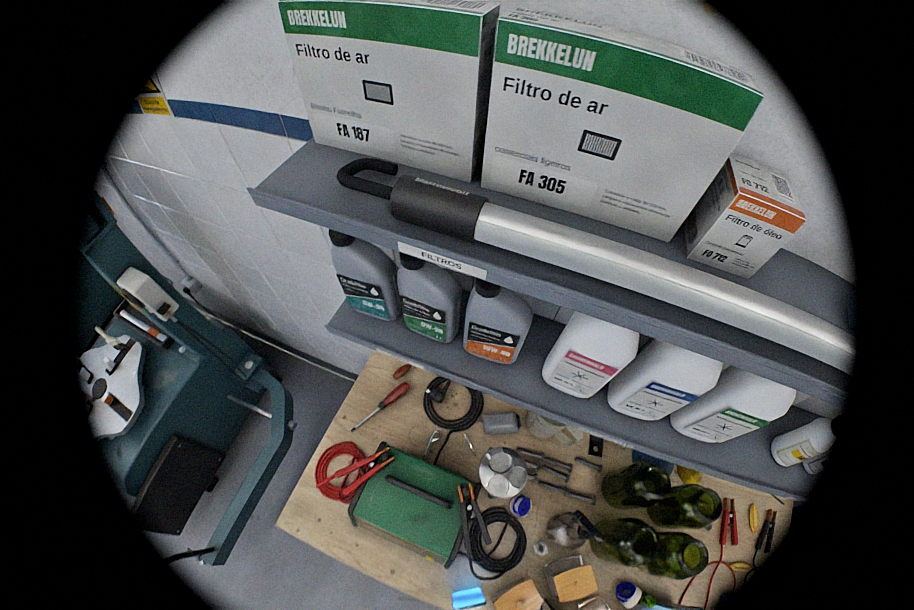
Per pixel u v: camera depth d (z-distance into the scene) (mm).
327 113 439
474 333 621
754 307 310
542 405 659
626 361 509
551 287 357
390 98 390
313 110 442
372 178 448
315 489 868
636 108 304
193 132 696
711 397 532
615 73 286
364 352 1471
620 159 351
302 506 842
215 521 1512
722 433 566
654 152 331
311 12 329
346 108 422
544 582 776
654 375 512
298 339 1711
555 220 420
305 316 1385
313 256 951
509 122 363
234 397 1543
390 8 305
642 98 295
